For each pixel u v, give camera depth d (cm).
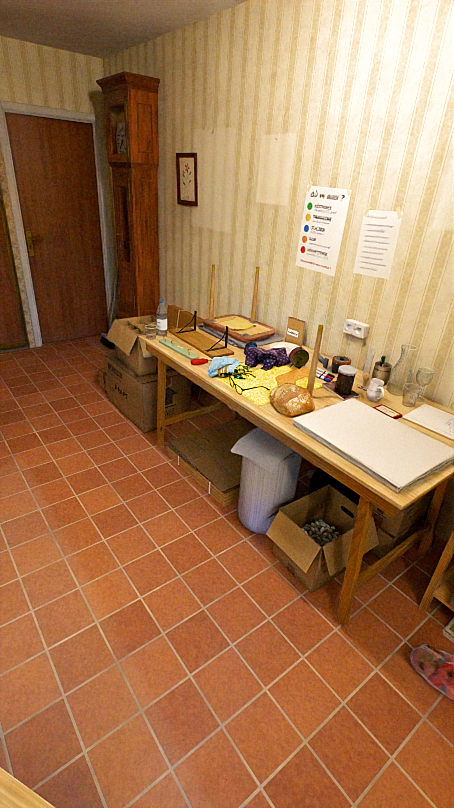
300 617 177.7
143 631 168.2
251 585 190.4
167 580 190.1
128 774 127.9
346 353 231.9
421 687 155.4
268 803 123.8
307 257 236.7
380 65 179.3
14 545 202.6
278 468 197.1
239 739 137.6
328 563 175.3
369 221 201.2
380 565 178.7
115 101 309.4
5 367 380.8
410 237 187.5
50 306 423.3
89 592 182.3
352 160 200.4
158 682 151.6
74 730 137.1
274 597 185.6
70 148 376.5
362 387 202.5
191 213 314.4
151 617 173.7
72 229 405.7
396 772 132.2
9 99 334.3
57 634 165.0
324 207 219.4
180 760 131.7
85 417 311.7
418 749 138.1
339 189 209.8
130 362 294.5
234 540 213.6
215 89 261.8
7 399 328.8
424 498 199.9
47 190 379.3
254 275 275.9
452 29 155.6
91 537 209.8
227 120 260.2
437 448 154.1
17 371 374.8
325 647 166.8
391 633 173.7
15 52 324.8
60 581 186.4
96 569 193.1
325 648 166.4
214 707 145.5
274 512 212.0
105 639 164.4
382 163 189.2
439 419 179.3
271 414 175.5
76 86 357.6
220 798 124.2
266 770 130.7
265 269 266.3
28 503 228.4
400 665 162.2
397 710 148.1
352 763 133.6
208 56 259.5
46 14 265.4
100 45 322.7
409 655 165.9
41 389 347.1
